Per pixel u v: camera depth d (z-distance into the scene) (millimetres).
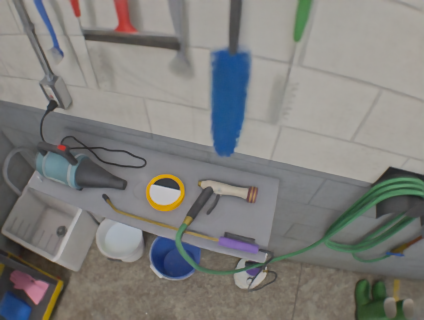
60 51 642
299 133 744
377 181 793
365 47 484
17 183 1576
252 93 681
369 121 630
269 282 1466
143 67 710
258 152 866
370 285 1524
